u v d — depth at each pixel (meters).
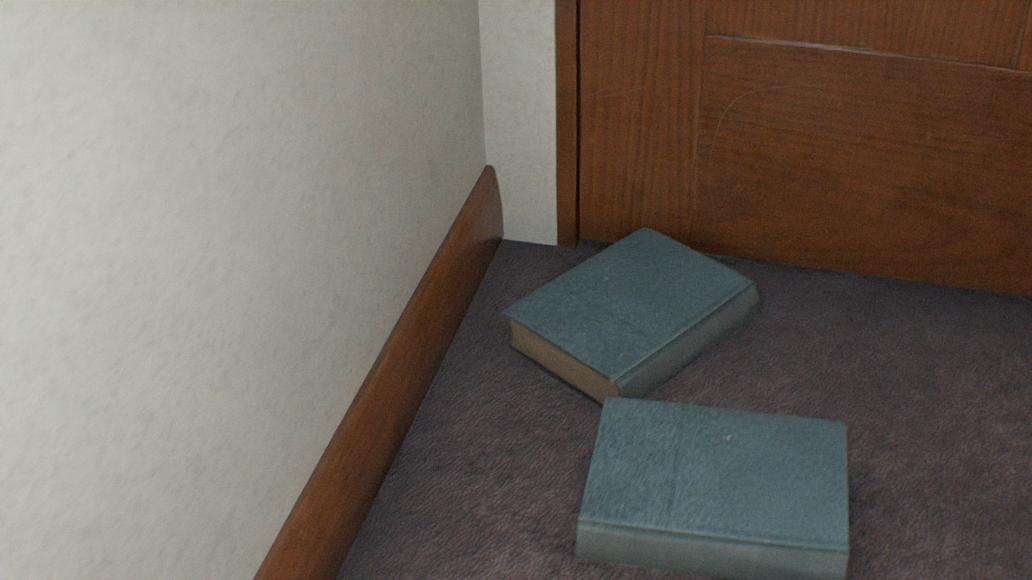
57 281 0.439
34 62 0.404
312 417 0.727
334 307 0.740
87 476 0.477
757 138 0.974
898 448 0.855
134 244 0.493
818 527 0.743
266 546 0.678
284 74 0.618
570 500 0.825
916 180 0.954
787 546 0.732
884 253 1.007
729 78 0.947
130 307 0.496
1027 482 0.817
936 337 0.966
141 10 0.470
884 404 0.897
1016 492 0.810
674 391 0.921
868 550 0.773
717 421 0.835
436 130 0.903
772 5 0.903
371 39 0.738
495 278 1.060
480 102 1.018
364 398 0.801
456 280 0.973
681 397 0.914
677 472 0.792
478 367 0.954
